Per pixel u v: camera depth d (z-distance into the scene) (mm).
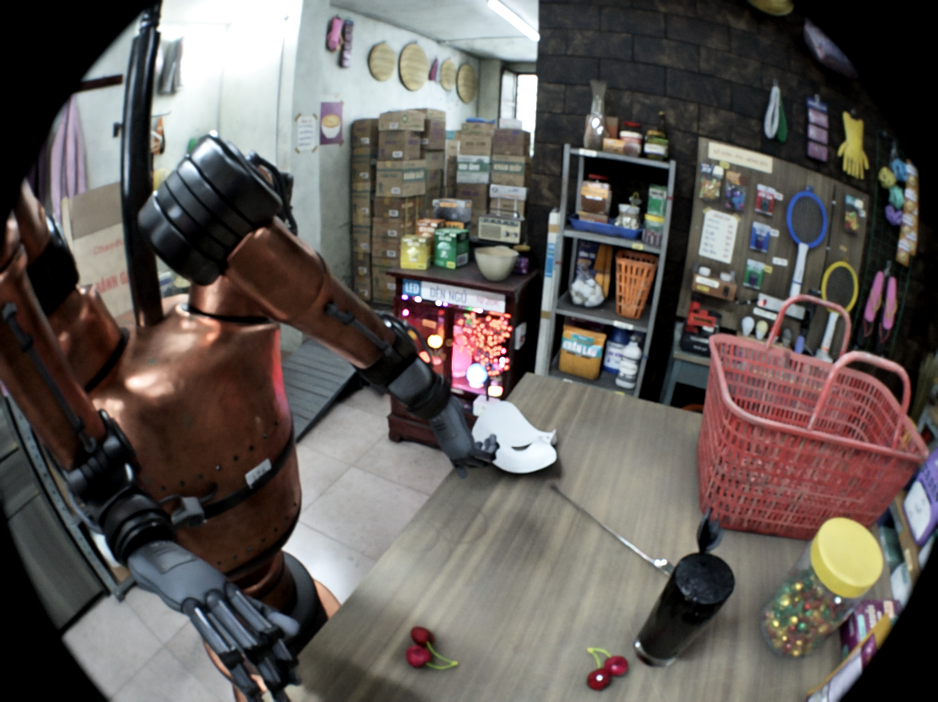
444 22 3103
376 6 2543
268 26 1990
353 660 401
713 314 1815
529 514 626
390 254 3534
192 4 1495
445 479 688
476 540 579
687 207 1711
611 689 373
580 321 1974
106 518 223
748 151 1453
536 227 2045
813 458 698
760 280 1640
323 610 888
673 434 810
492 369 2325
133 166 405
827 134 1228
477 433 742
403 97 3657
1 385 735
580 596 495
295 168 2468
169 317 523
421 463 2253
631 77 1545
